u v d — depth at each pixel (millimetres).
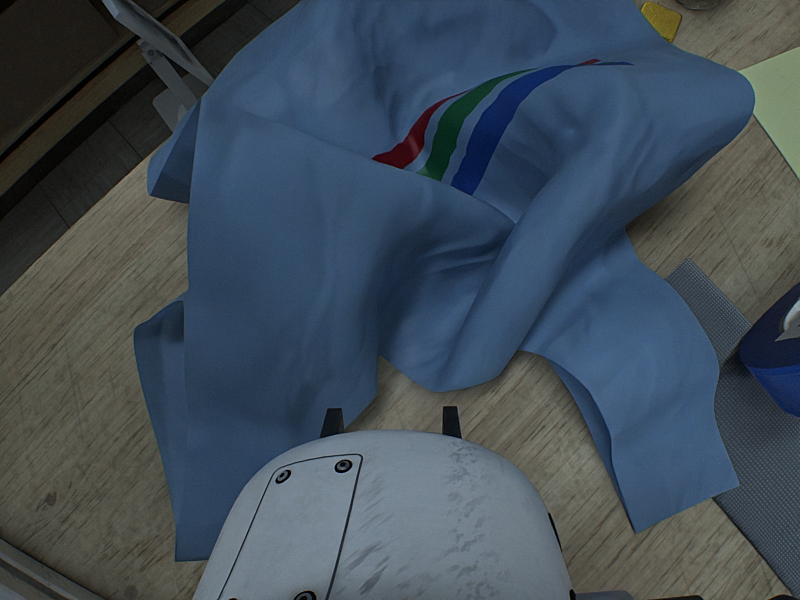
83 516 212
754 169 227
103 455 218
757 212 222
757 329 198
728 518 191
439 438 97
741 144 231
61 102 1380
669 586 187
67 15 1069
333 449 93
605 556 192
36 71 1110
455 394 213
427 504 78
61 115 1190
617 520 195
